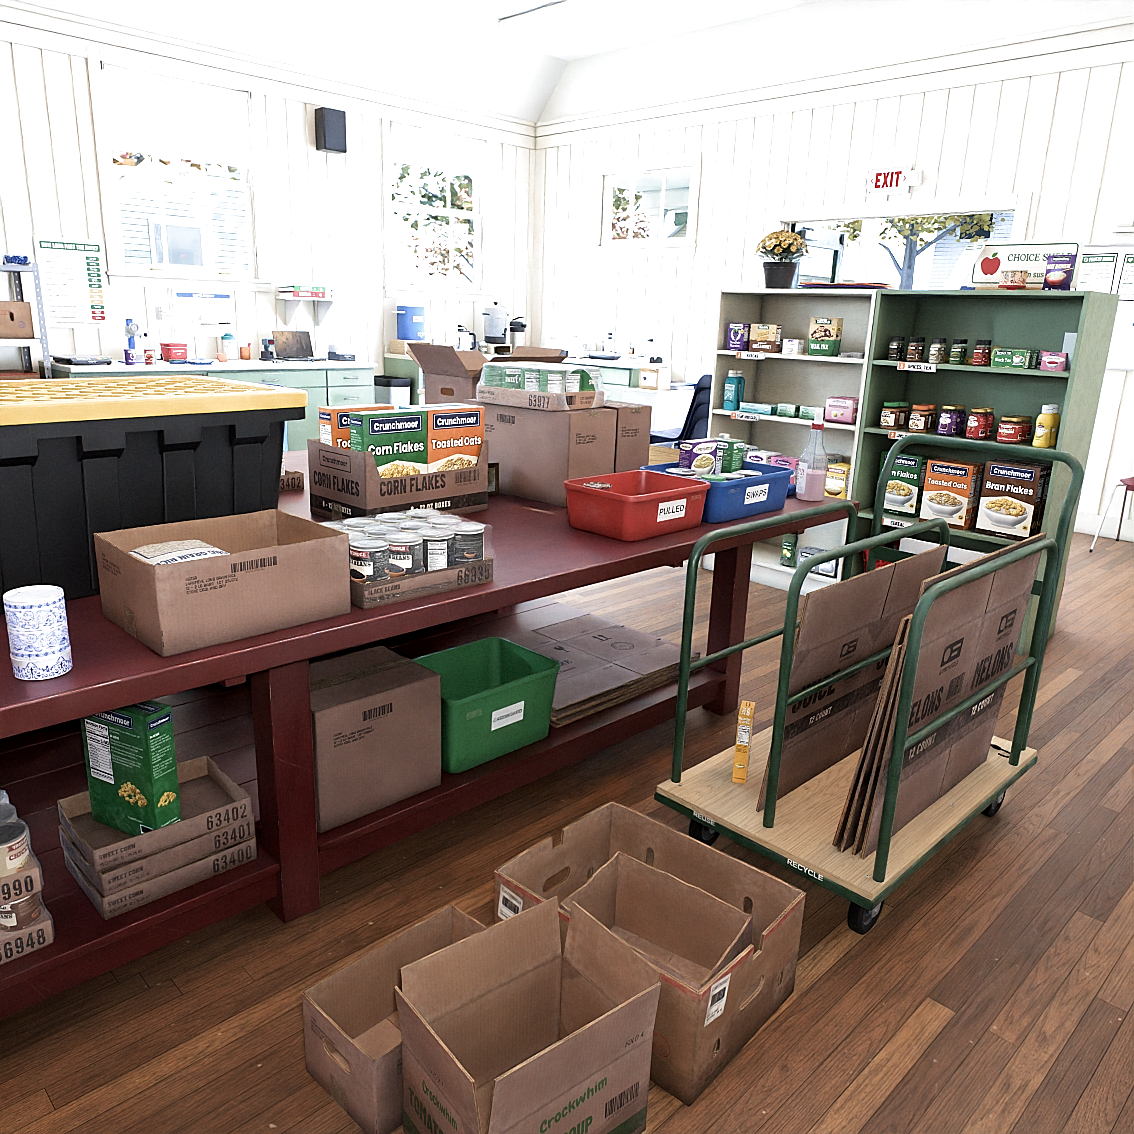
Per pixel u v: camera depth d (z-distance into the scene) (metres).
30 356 6.308
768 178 7.289
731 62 7.336
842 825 1.957
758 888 1.813
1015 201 5.989
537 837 2.312
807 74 6.848
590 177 8.613
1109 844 2.373
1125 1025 1.753
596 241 8.671
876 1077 1.611
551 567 1.965
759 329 4.387
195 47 6.621
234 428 1.759
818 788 2.217
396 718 2.087
